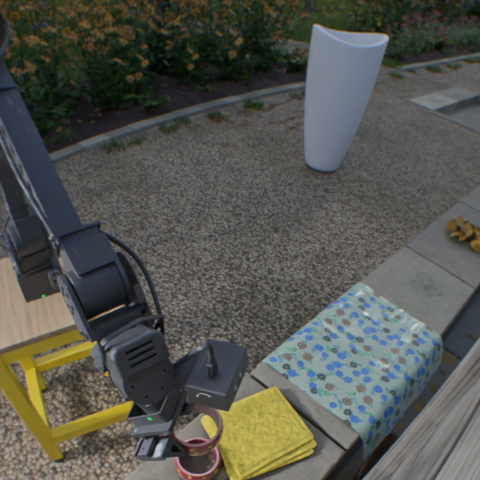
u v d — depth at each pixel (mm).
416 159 2536
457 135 2986
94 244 389
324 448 737
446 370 1587
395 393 812
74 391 1327
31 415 960
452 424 255
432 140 2819
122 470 1191
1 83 350
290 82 3360
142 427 503
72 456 1206
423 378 880
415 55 4676
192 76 2979
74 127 2448
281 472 709
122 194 1997
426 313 948
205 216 1898
